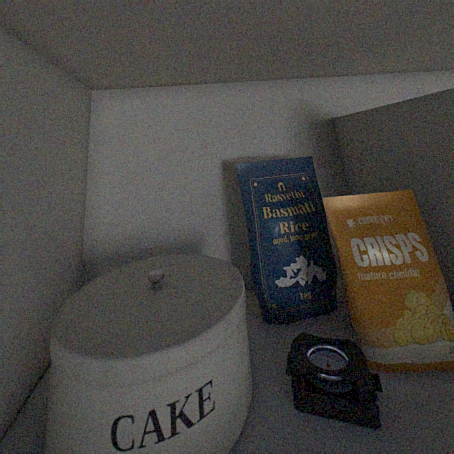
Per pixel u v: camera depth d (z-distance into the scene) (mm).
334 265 395
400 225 320
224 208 499
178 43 352
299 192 434
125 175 497
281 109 575
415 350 272
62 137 399
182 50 377
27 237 300
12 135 283
